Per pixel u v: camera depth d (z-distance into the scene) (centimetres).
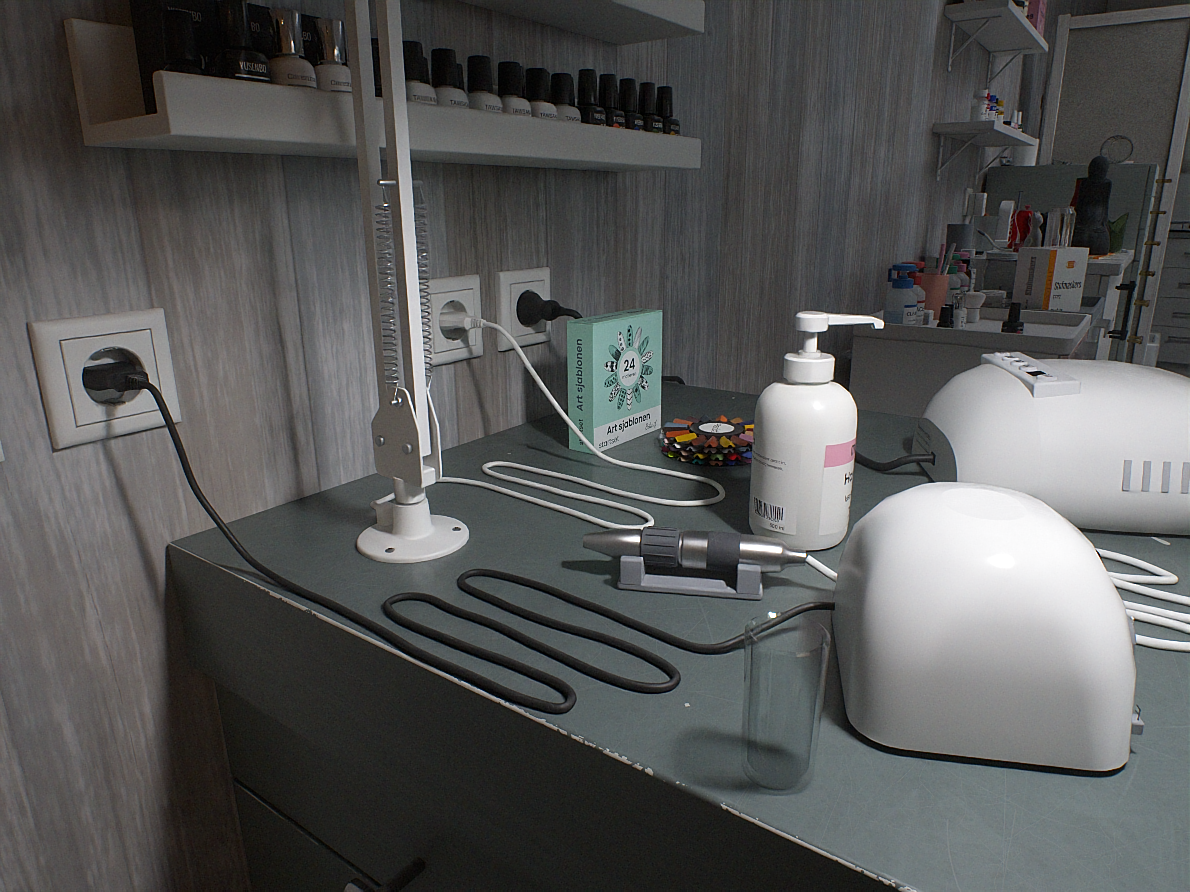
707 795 32.1
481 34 73.5
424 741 43.1
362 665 45.0
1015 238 238.1
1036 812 30.9
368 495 65.8
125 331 51.4
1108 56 275.2
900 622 33.8
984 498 37.9
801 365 52.3
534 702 37.5
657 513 61.5
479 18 73.0
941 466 65.2
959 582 33.1
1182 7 259.6
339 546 55.9
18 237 46.5
